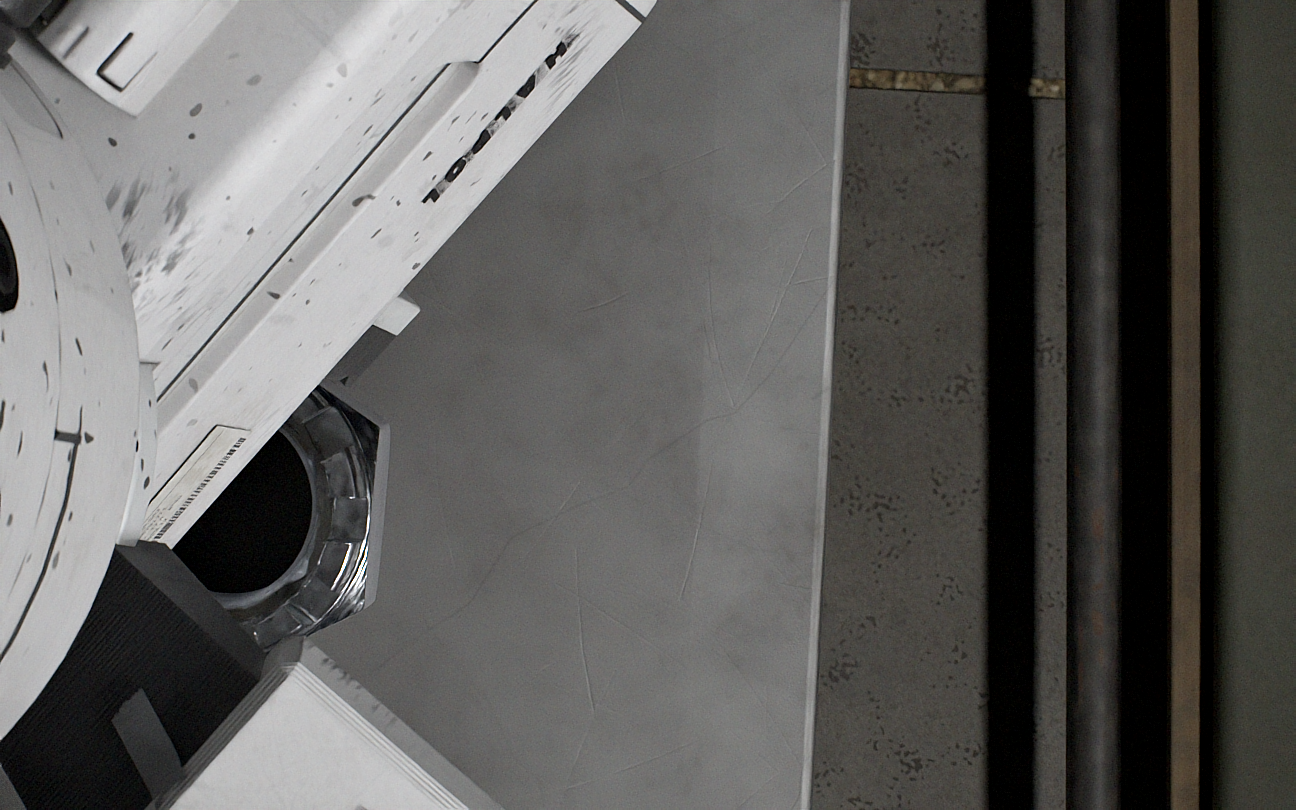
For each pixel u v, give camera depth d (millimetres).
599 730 486
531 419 486
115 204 319
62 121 290
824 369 486
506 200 486
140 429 326
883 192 1324
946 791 1324
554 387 486
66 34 303
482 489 486
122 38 303
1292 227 1225
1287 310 1225
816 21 486
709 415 486
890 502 1324
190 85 319
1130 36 1324
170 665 314
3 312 253
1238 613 1226
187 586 329
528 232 486
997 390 1324
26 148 271
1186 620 1247
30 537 265
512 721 486
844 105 486
